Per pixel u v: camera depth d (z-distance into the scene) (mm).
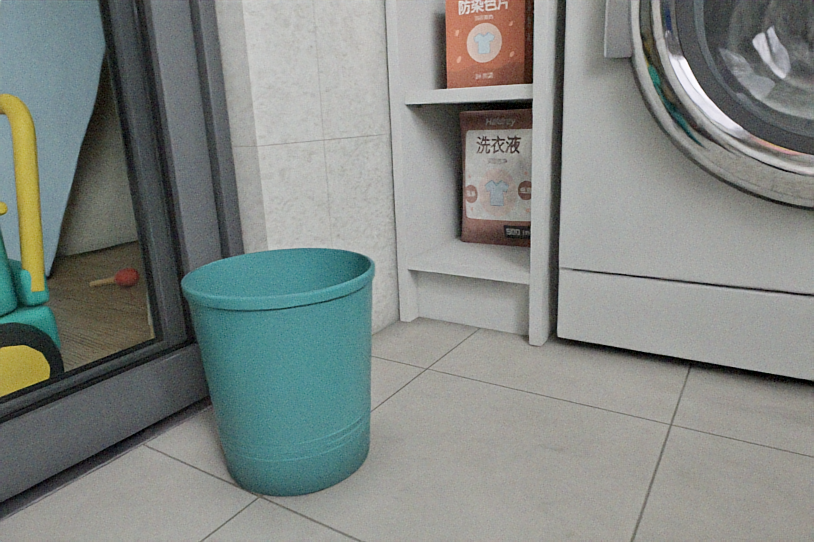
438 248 957
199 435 619
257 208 668
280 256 607
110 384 580
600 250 739
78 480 548
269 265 605
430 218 951
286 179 687
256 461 502
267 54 640
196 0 606
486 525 467
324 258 604
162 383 632
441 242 993
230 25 620
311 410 488
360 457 545
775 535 443
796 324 643
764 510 470
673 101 610
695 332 703
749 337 672
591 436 587
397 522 475
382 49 822
